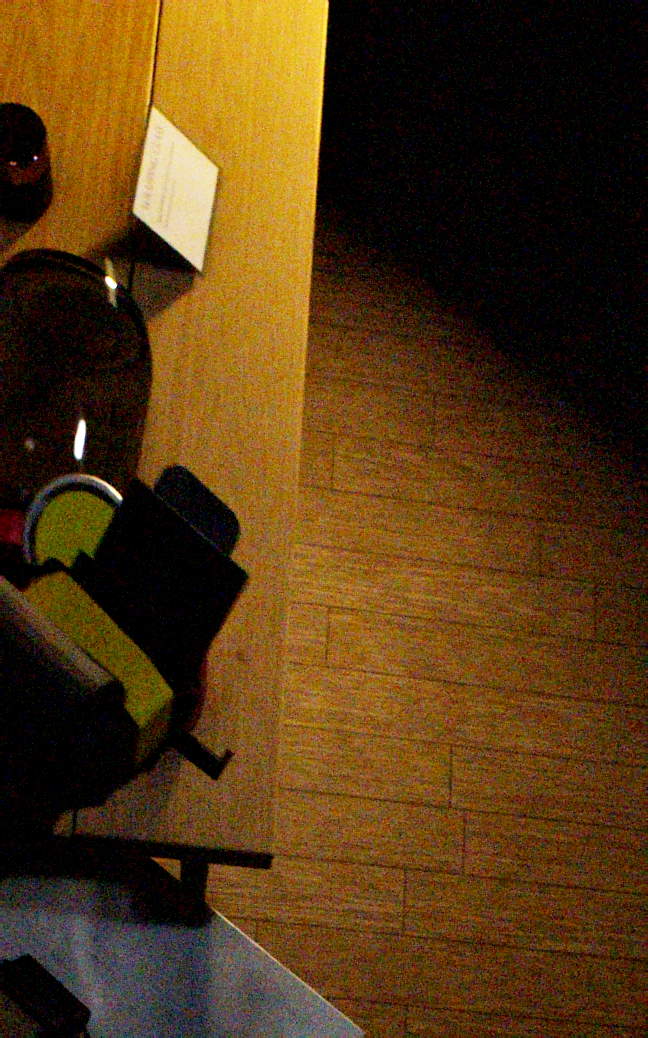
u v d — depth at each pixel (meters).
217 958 0.807
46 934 0.798
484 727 1.599
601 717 1.622
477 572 1.654
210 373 0.824
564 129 1.858
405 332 1.735
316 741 1.567
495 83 1.864
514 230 1.801
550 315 1.771
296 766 1.556
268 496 0.806
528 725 1.607
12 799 0.326
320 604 1.615
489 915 1.537
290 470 0.812
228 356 0.828
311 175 0.873
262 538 0.798
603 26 1.917
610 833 1.583
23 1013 0.629
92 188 0.849
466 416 1.713
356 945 1.507
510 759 1.592
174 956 0.804
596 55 1.901
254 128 0.877
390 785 1.564
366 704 1.588
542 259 1.794
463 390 1.723
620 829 1.586
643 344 1.778
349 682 1.593
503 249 1.790
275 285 0.847
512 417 1.721
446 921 1.528
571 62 1.891
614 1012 1.524
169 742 0.518
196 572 0.372
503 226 1.800
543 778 1.591
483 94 1.856
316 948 1.500
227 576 0.380
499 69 1.872
